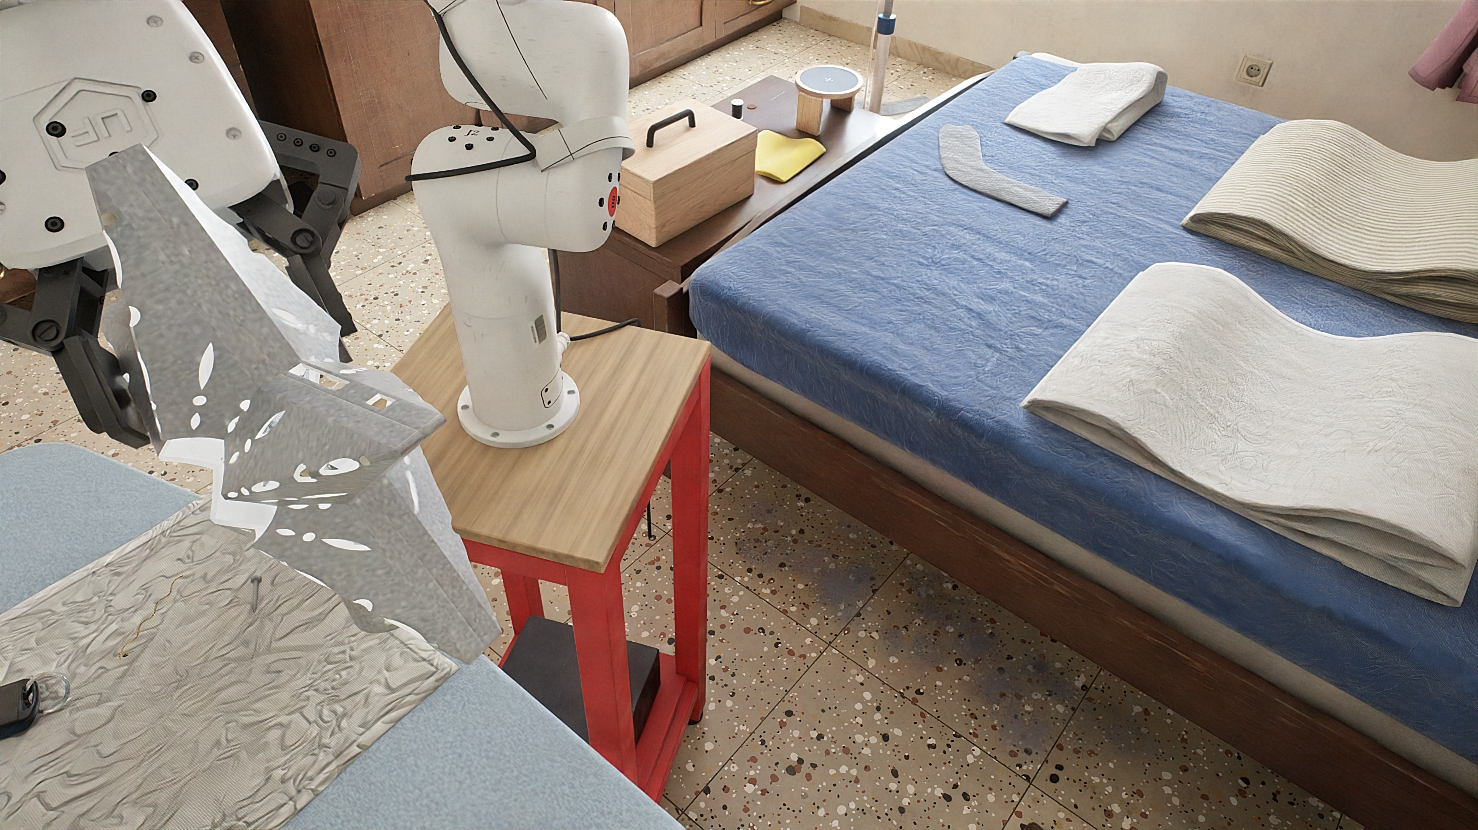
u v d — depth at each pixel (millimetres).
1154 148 2107
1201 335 1540
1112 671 1498
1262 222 1781
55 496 833
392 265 2598
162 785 652
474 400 984
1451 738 1219
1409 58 2697
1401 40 2687
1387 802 1295
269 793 649
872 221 1860
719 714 1661
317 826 635
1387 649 1209
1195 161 2069
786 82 2486
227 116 381
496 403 965
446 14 795
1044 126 2136
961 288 1708
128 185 308
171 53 381
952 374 1531
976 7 3403
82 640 731
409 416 298
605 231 835
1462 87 2497
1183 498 1350
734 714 1662
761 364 1701
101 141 367
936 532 1594
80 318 386
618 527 914
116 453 2068
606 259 2021
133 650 726
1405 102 2754
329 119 2557
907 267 1751
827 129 2304
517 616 1568
